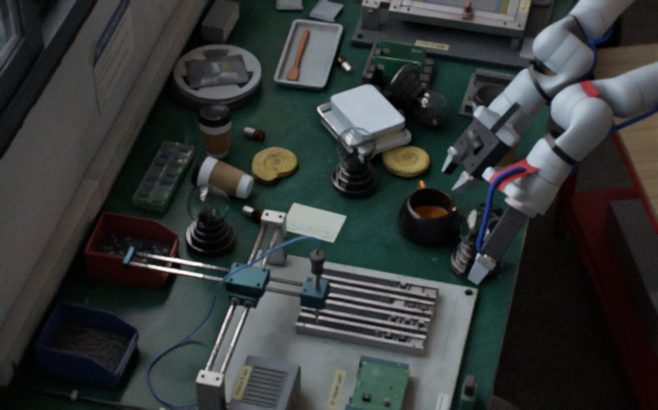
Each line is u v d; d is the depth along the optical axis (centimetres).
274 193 279.5
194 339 252.5
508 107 257.6
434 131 293.0
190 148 286.8
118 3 270.5
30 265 249.4
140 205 275.9
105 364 245.4
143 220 264.4
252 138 291.1
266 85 303.3
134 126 282.1
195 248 265.8
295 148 289.0
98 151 273.0
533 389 341.8
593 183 393.7
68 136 256.7
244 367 238.1
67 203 262.1
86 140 266.3
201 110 280.7
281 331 252.1
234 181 274.8
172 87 300.7
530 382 343.3
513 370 345.9
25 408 241.3
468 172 263.0
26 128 236.9
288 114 296.6
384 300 255.4
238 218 274.4
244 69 300.5
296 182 281.8
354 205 277.2
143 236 267.3
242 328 239.3
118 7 270.3
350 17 320.7
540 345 351.7
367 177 277.7
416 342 248.4
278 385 235.2
